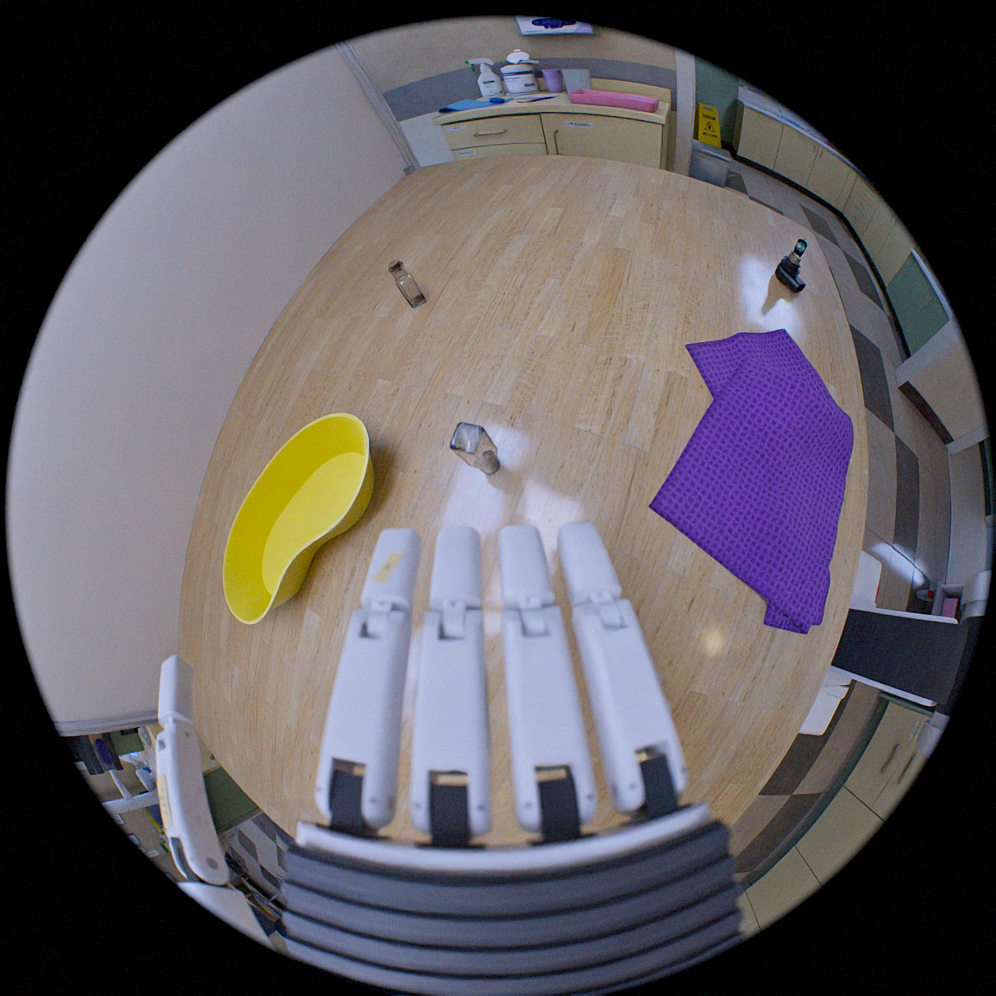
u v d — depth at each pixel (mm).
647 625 212
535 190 312
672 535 218
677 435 227
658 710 54
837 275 808
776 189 958
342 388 310
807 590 170
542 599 85
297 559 250
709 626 200
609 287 260
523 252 290
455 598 82
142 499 259
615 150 453
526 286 280
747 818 616
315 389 321
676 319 240
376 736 50
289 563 235
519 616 78
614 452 237
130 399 198
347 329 327
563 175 311
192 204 124
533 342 267
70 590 124
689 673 198
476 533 102
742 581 198
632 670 62
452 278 304
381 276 334
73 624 120
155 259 131
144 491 260
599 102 293
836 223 774
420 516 264
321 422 252
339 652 264
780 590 178
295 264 354
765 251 224
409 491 270
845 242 760
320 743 255
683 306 241
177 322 222
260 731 276
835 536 169
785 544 181
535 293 276
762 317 219
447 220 333
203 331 271
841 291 802
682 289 243
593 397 247
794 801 552
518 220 303
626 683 60
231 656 302
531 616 77
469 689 60
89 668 134
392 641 69
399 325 307
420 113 586
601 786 195
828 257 827
